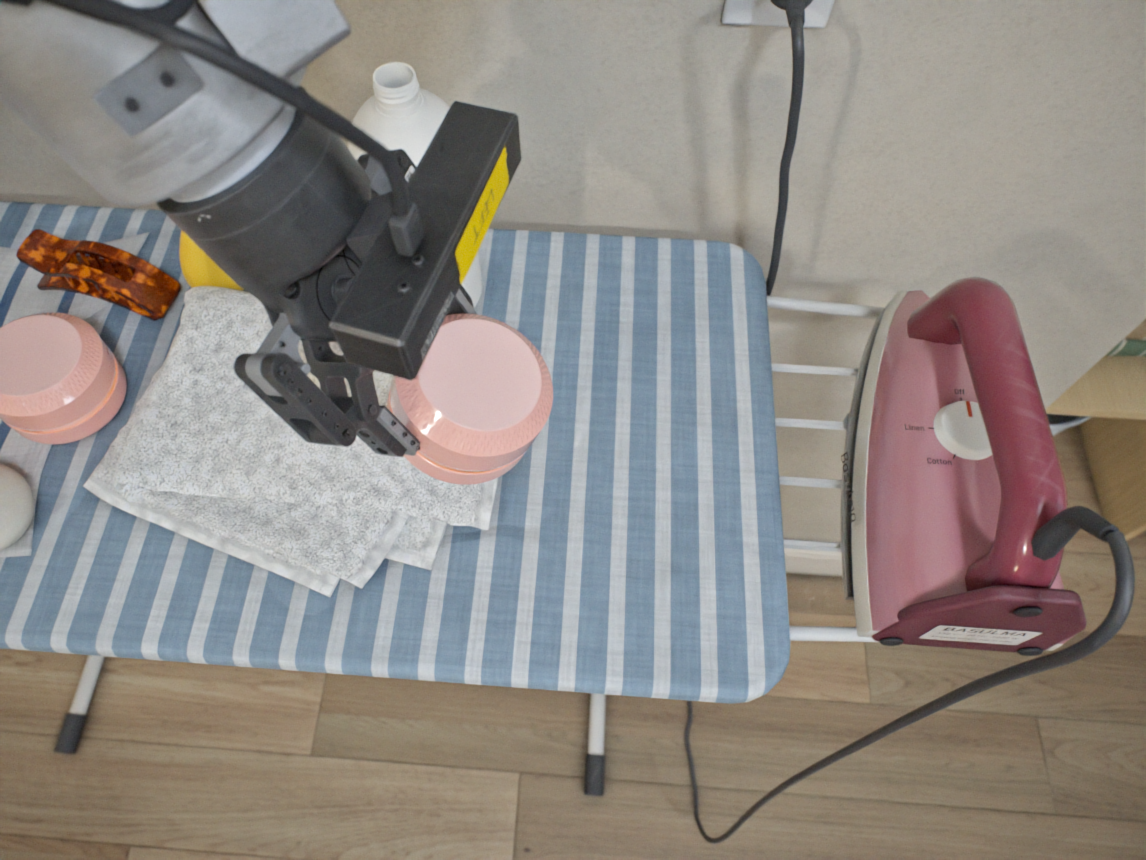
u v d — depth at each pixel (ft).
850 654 4.513
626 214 2.307
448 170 1.051
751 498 1.833
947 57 1.797
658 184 2.197
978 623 1.499
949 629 1.542
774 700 4.400
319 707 4.399
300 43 0.854
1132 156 1.995
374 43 1.879
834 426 1.989
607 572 1.754
